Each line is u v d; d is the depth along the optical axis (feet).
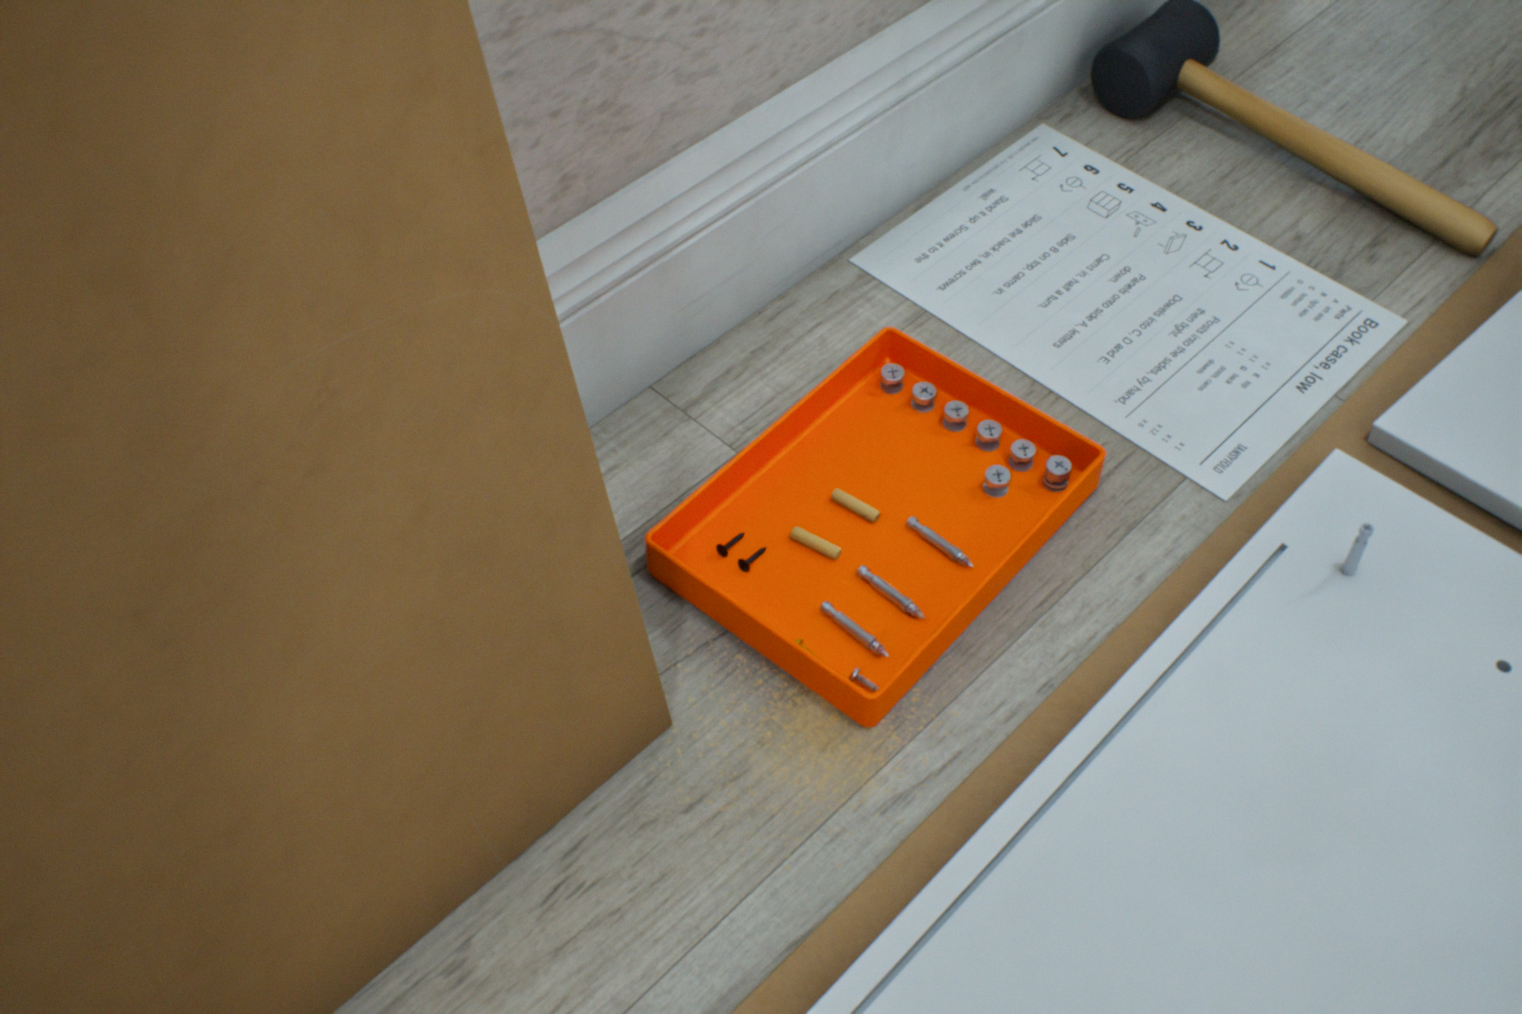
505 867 2.423
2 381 1.561
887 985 2.254
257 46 1.619
